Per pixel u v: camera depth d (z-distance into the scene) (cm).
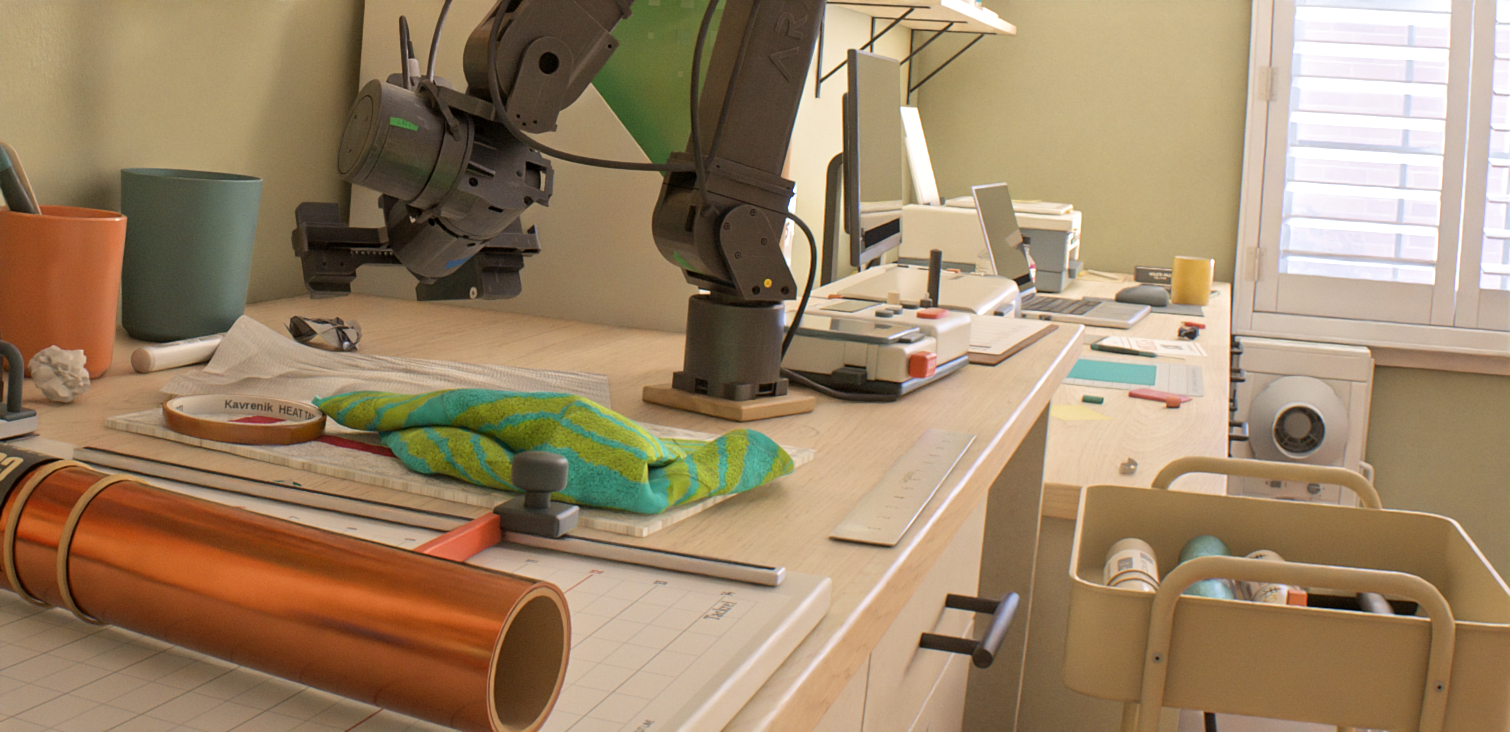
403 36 121.3
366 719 50.3
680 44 160.5
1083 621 125.4
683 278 150.5
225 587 52.0
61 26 126.3
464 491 85.4
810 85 332.9
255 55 150.5
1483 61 379.0
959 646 99.2
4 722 47.6
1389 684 116.0
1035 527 169.6
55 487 57.2
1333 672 117.6
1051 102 426.3
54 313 107.9
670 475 84.4
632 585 66.2
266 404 100.1
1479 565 132.8
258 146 151.7
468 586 48.8
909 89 426.8
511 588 48.5
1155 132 415.2
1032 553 169.5
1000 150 430.9
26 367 108.1
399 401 93.1
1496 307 374.3
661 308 151.1
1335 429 375.9
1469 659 114.0
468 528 68.5
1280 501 154.5
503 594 48.2
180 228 125.2
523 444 86.6
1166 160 413.6
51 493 57.0
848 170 279.2
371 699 49.7
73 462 58.9
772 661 60.2
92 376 109.8
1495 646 113.4
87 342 108.8
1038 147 427.0
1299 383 380.8
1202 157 410.0
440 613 48.3
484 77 110.3
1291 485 381.6
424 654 48.0
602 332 147.7
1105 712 170.3
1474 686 113.7
